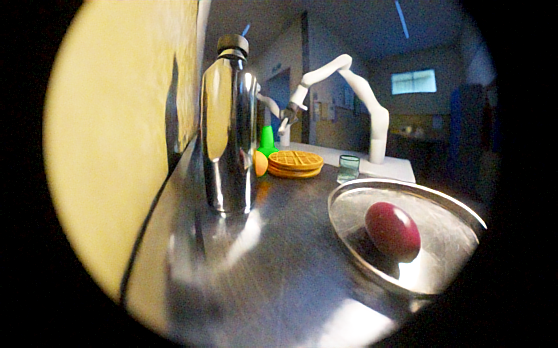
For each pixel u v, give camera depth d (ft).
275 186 0.890
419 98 6.773
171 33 0.389
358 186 0.789
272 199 0.722
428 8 2.707
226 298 0.196
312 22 5.666
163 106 0.435
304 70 5.943
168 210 0.222
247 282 0.252
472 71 2.614
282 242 0.414
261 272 0.289
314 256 0.343
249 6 5.246
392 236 0.255
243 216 0.560
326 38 6.392
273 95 15.523
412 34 4.954
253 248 0.382
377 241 0.294
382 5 3.912
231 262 0.315
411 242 0.205
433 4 2.331
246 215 0.569
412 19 3.895
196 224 0.444
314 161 1.112
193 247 0.287
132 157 0.200
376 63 9.379
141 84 0.234
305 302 0.192
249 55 10.663
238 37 0.544
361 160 2.276
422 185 3.314
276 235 0.450
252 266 0.308
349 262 0.297
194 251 0.282
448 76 4.657
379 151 1.954
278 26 6.914
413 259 0.179
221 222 0.503
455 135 3.897
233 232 0.452
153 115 0.332
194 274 0.193
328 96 6.633
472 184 2.479
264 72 9.754
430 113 6.165
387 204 0.363
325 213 0.579
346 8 4.821
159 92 0.375
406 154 3.707
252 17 6.094
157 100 0.362
